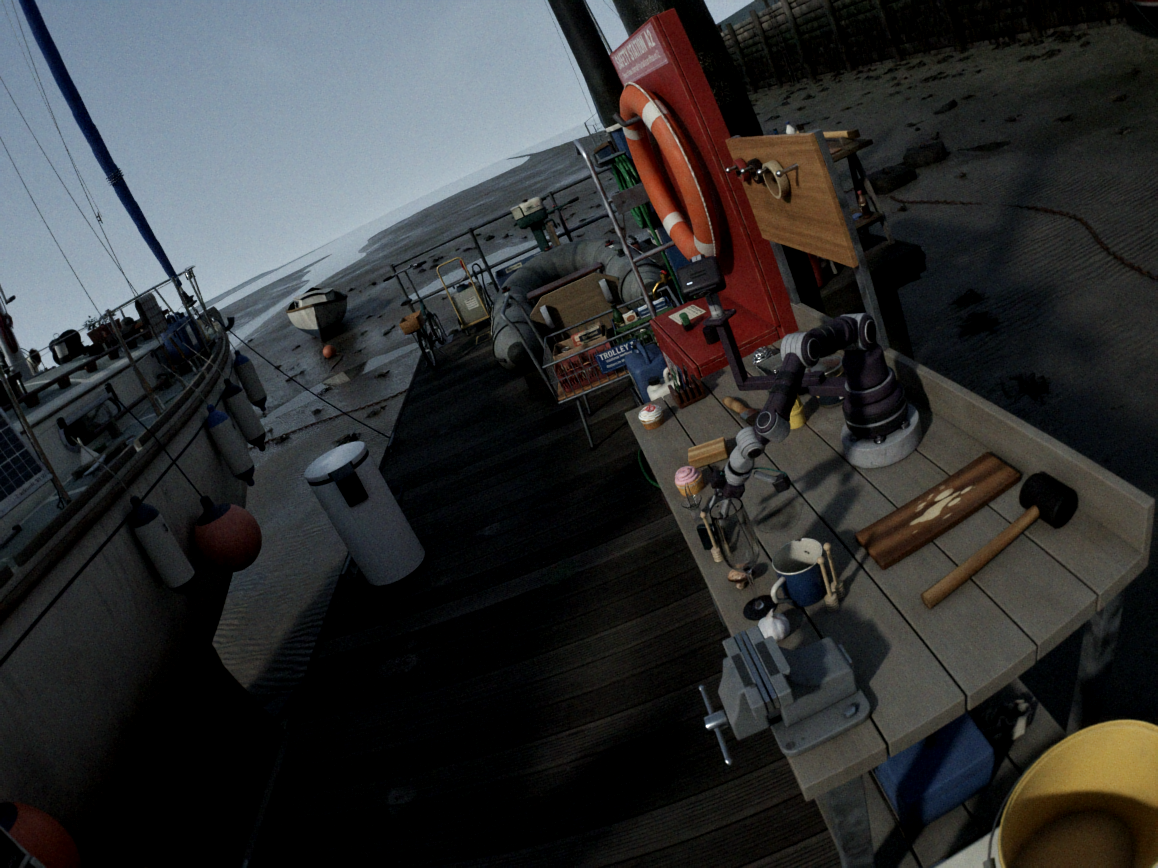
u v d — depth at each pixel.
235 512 3.057
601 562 2.792
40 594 1.845
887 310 4.682
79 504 2.273
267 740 3.406
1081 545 0.700
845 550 1.027
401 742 2.141
